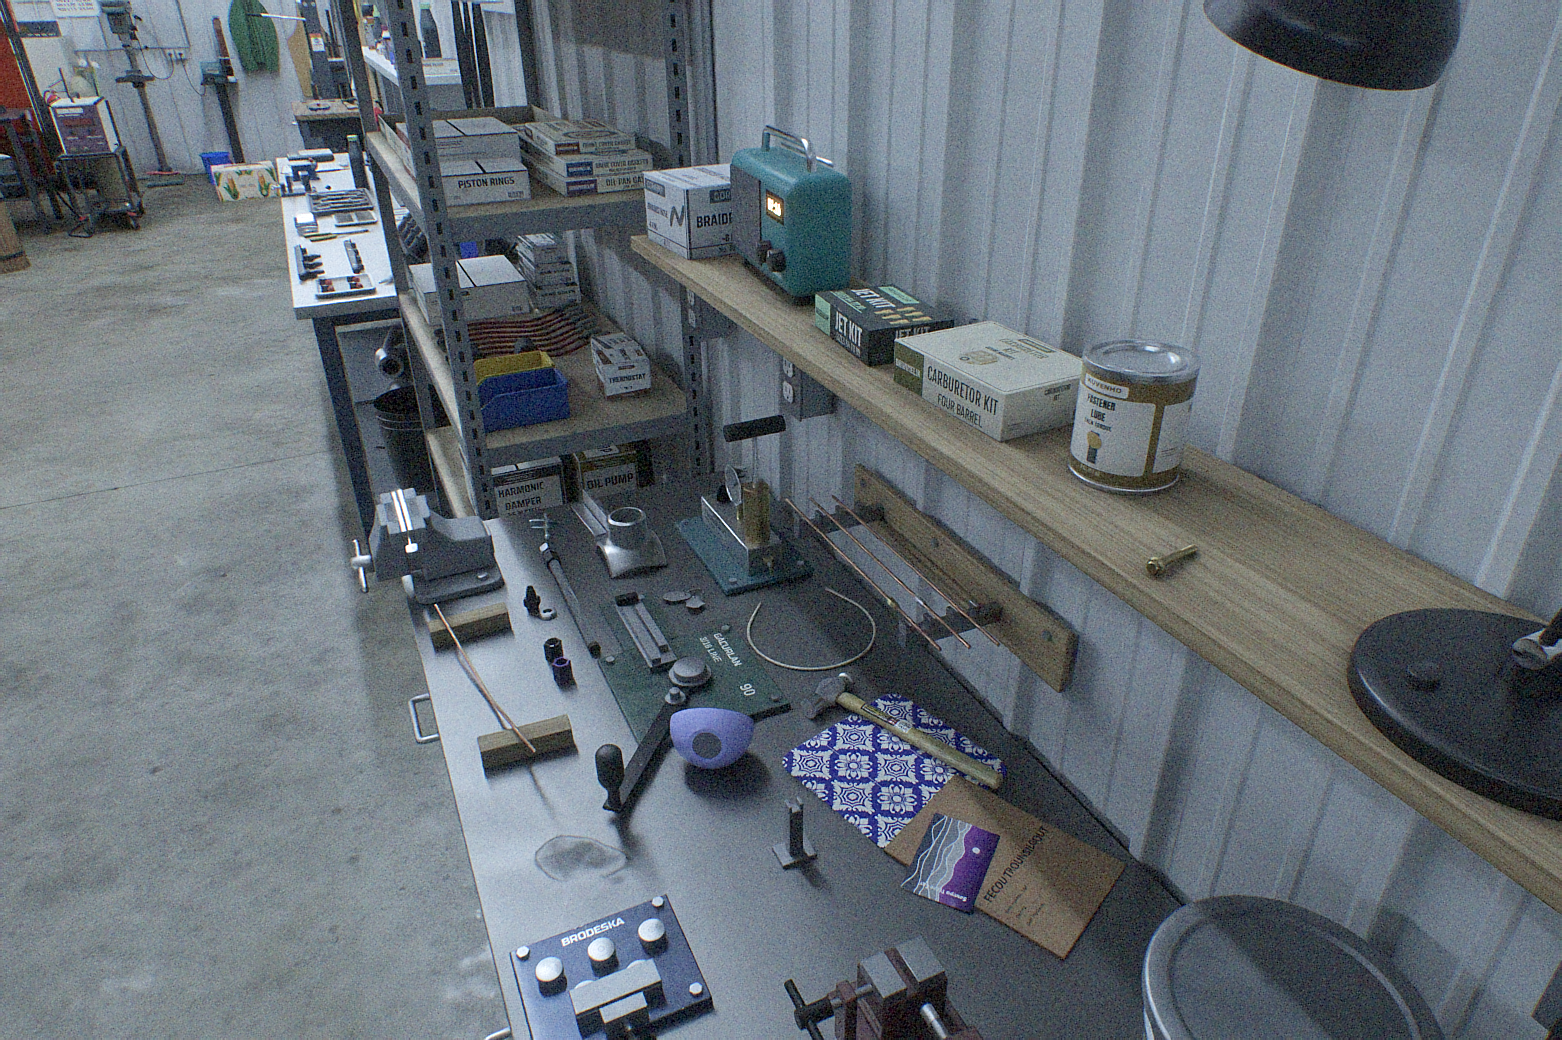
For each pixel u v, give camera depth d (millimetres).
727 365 1885
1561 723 512
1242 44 541
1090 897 1012
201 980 1987
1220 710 932
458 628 1412
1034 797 1141
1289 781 874
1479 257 638
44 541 3553
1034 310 1054
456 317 1762
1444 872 755
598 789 1161
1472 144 627
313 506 3764
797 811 1036
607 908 1013
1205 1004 690
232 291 6371
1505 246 620
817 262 1201
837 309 1093
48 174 7983
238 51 9884
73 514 3730
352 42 2545
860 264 1373
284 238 7654
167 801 2421
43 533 3605
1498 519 662
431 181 1649
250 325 5741
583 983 909
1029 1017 902
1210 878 990
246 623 3086
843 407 1478
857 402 986
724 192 1424
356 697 2762
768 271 1276
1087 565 714
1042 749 1220
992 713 1309
